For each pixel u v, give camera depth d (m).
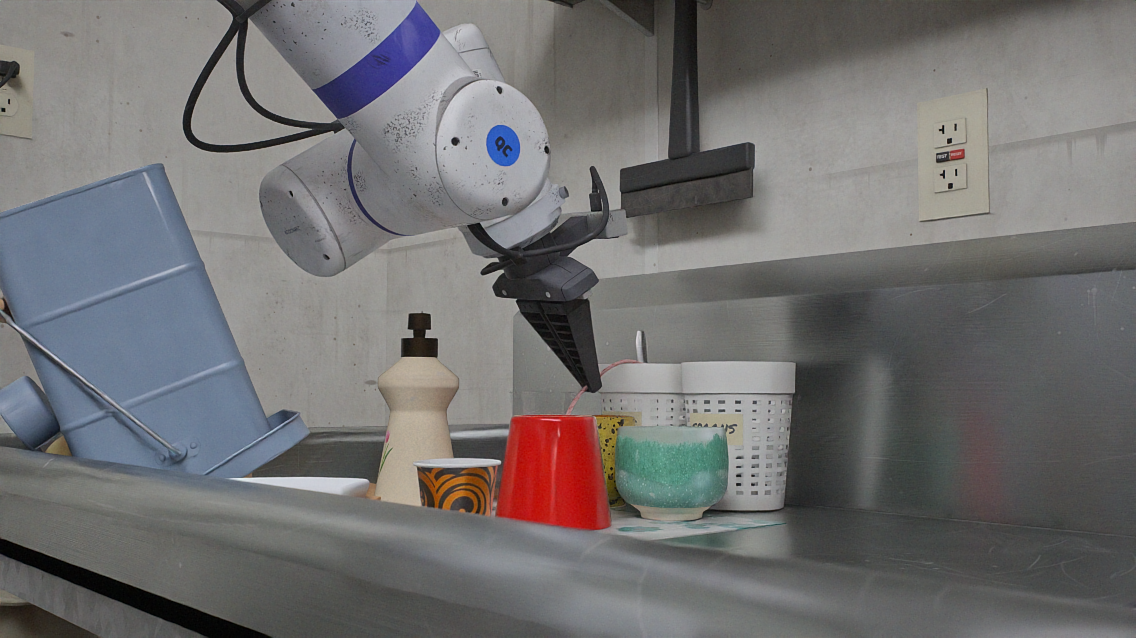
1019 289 0.960
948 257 1.043
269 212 0.925
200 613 0.570
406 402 0.912
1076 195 0.976
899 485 1.039
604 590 0.306
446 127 0.777
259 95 1.683
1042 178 1.000
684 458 0.942
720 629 0.273
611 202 1.423
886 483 1.049
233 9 0.745
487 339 1.607
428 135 0.783
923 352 1.026
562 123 1.502
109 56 1.539
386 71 0.764
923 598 0.243
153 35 1.581
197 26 1.624
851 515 1.023
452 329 1.673
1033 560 0.753
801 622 0.257
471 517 0.376
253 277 1.665
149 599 0.621
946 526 0.942
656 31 1.372
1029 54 1.014
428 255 1.729
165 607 0.603
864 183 1.140
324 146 0.916
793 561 0.281
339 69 0.761
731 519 0.977
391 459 0.911
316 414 1.724
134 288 0.824
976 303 0.989
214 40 1.640
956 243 1.055
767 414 1.045
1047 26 1.002
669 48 1.357
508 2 1.603
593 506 0.893
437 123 0.780
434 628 0.415
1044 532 0.904
